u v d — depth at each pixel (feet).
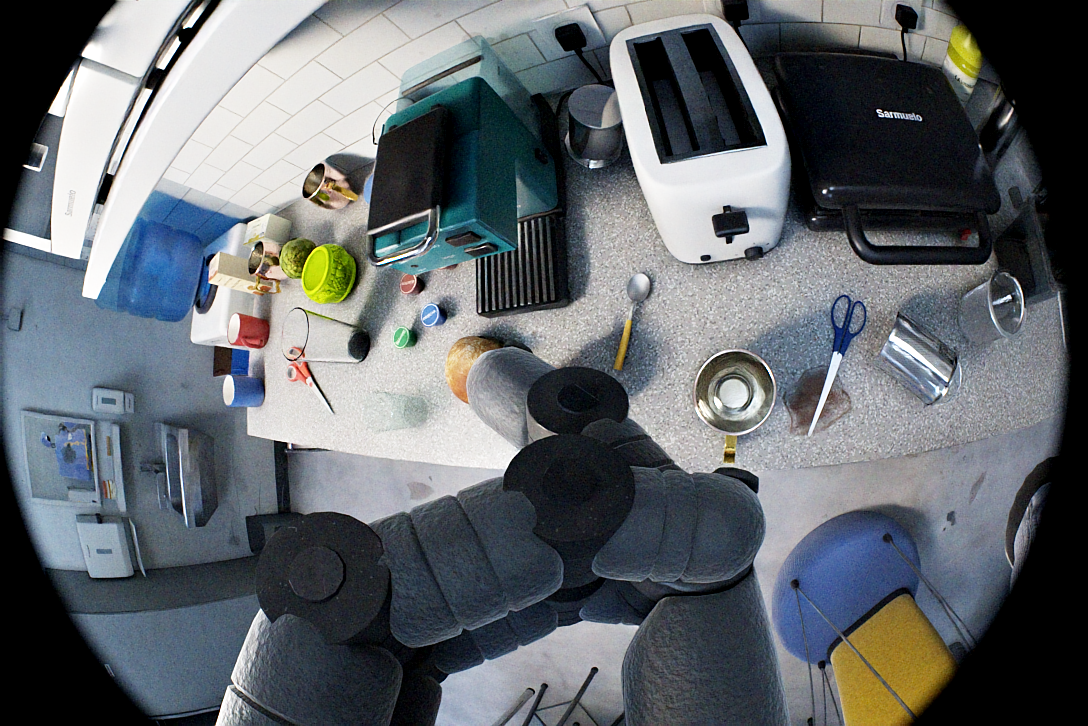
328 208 2.617
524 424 0.335
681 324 1.675
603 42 1.663
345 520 0.188
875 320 1.304
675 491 0.206
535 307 1.861
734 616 0.174
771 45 1.505
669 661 0.165
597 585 0.254
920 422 1.153
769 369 1.212
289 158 2.496
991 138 0.751
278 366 2.881
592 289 1.865
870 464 3.340
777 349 1.488
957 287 1.106
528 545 0.187
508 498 0.203
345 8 1.330
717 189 1.093
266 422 2.894
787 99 1.228
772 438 1.451
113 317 4.172
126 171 0.382
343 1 1.283
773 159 1.000
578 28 1.527
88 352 3.688
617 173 1.880
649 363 1.714
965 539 2.446
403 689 0.191
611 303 1.819
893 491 3.143
